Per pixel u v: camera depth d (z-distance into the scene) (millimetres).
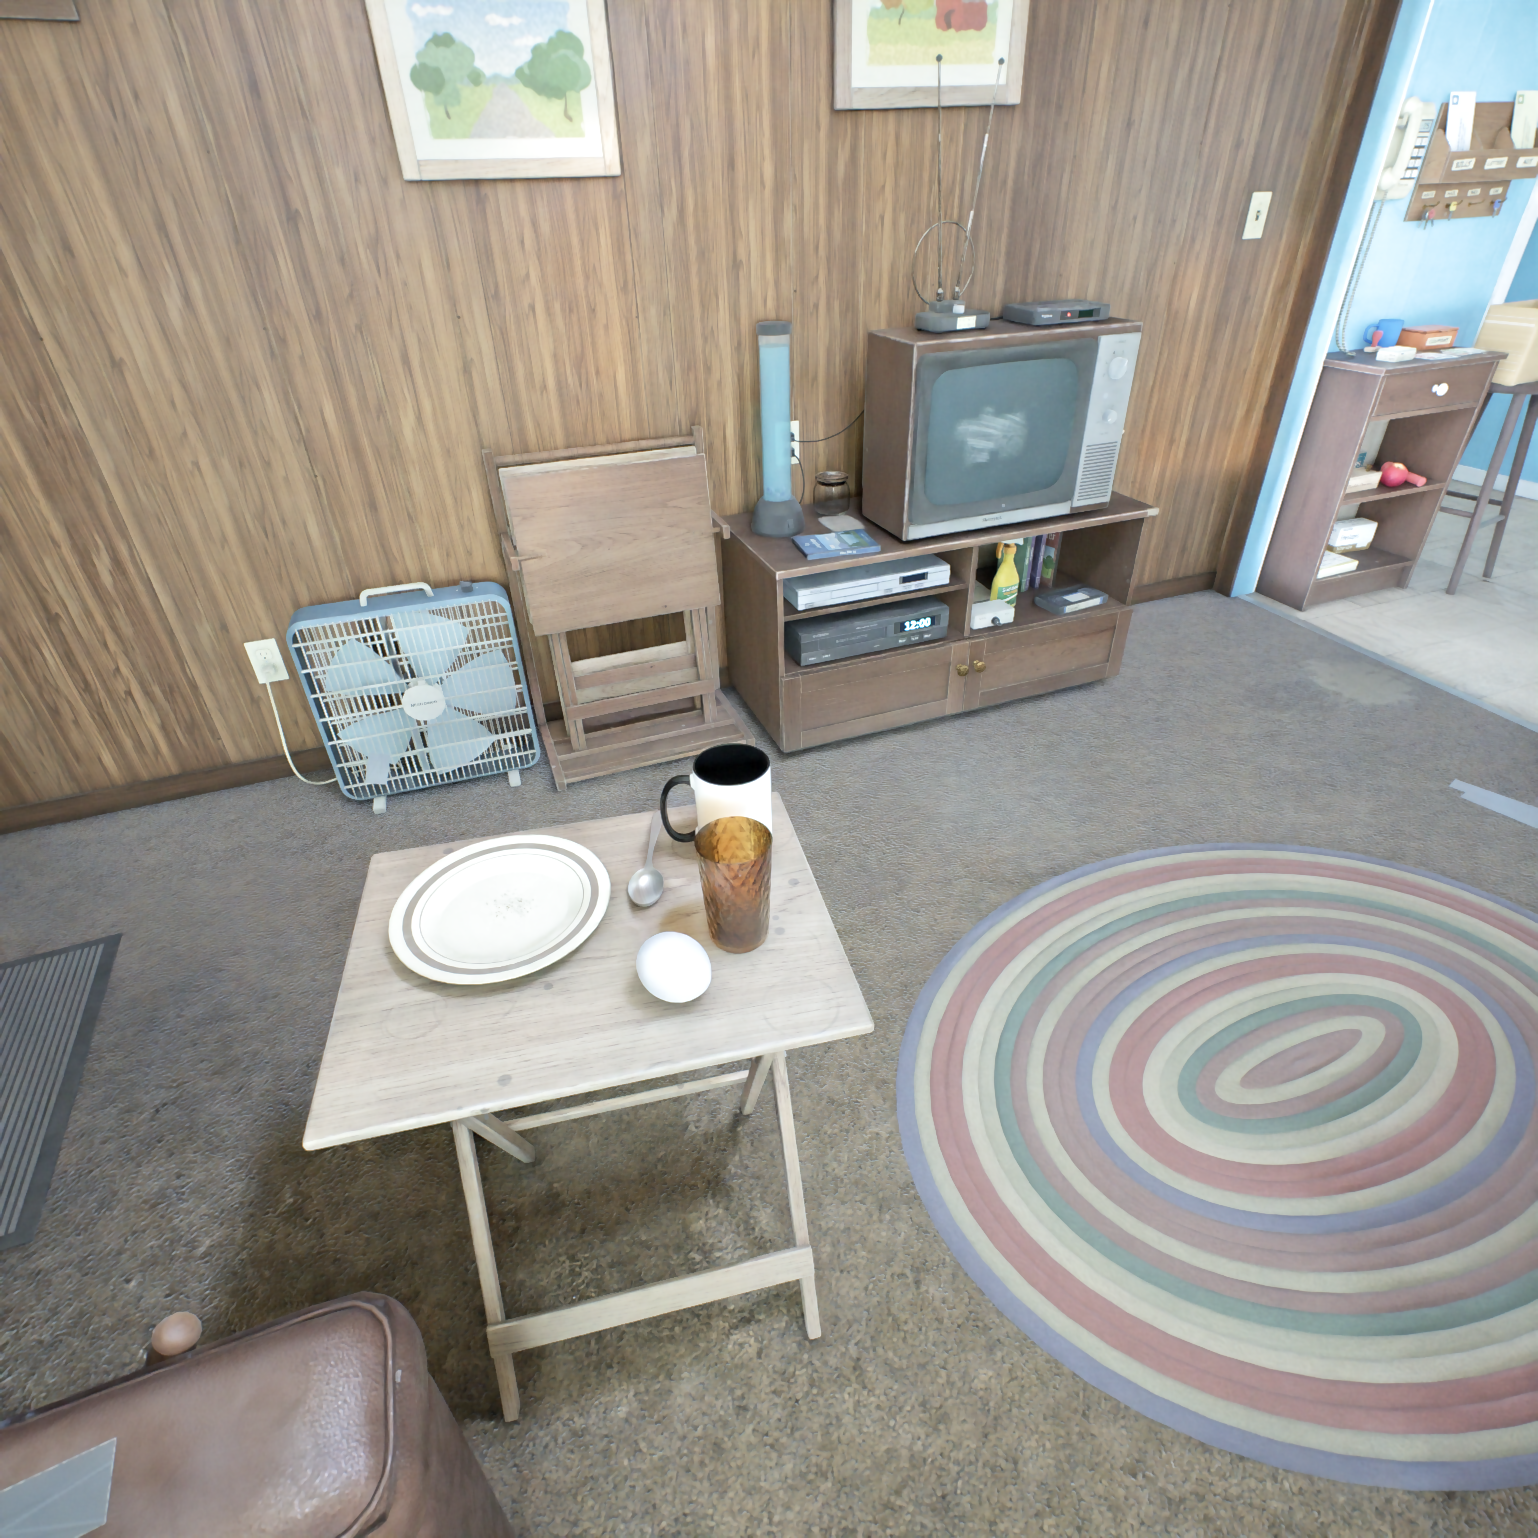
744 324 2217
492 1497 862
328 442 2021
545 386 2125
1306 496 2989
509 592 2351
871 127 2094
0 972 1794
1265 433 2936
